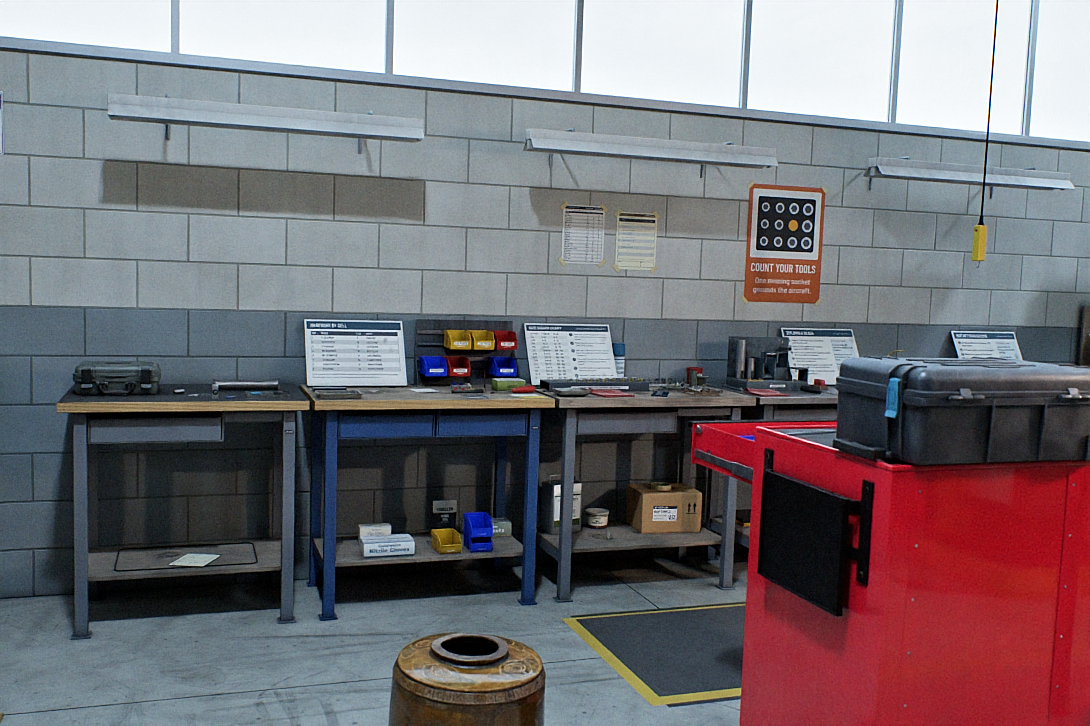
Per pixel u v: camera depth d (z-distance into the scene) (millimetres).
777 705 2742
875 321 5589
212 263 4450
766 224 5312
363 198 4633
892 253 5582
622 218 5049
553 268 4959
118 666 3639
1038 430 2389
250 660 3737
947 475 2351
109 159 4278
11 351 4229
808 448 2609
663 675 3709
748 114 5349
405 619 4231
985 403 2321
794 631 2666
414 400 4187
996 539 2416
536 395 4478
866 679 2384
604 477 5155
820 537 2503
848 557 2443
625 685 3629
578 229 4980
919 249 5637
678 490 4982
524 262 4909
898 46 5628
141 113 3968
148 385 4018
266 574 4656
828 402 4834
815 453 2579
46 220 4224
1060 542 2481
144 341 4392
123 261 4334
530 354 4873
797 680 2652
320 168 4559
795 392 4975
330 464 4141
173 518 4501
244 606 4321
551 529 4802
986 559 2412
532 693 2536
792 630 2675
